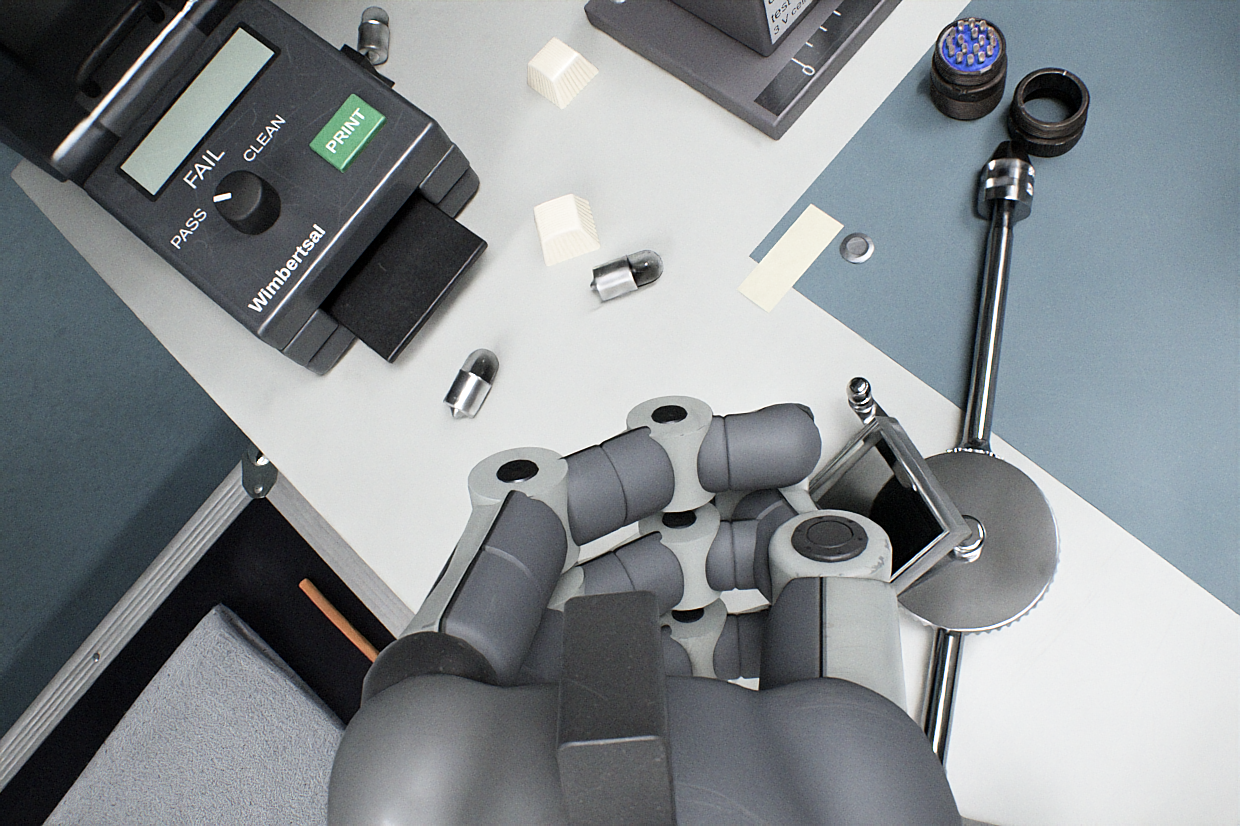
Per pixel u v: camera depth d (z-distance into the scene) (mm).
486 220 497
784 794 154
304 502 752
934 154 447
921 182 445
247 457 775
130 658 754
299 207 446
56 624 900
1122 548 382
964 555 371
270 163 451
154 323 533
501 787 153
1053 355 409
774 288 448
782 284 448
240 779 689
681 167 478
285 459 488
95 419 790
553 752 152
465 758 162
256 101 457
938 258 433
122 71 479
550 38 520
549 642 236
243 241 446
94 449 808
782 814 151
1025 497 371
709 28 480
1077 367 405
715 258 461
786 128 466
